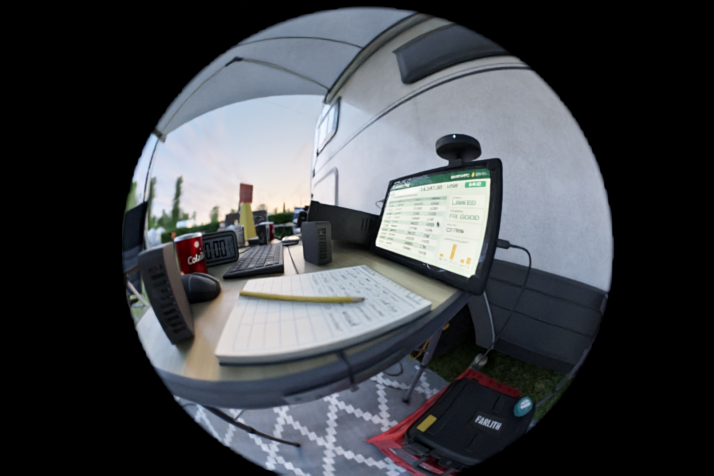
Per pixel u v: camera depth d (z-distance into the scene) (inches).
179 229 90.98
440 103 13.37
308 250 11.87
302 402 2.33
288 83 28.65
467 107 10.45
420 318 5.09
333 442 7.38
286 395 2.14
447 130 14.56
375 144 28.15
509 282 11.21
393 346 3.93
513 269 10.76
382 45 13.42
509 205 10.79
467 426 2.50
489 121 9.08
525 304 9.05
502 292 11.78
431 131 16.71
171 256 2.04
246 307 4.36
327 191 54.94
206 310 3.69
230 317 3.50
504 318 11.12
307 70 24.35
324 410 13.94
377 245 14.80
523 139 6.51
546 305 6.59
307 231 11.49
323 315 4.71
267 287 6.29
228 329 2.92
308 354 3.21
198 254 5.65
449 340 20.48
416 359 25.65
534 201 8.00
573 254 4.09
